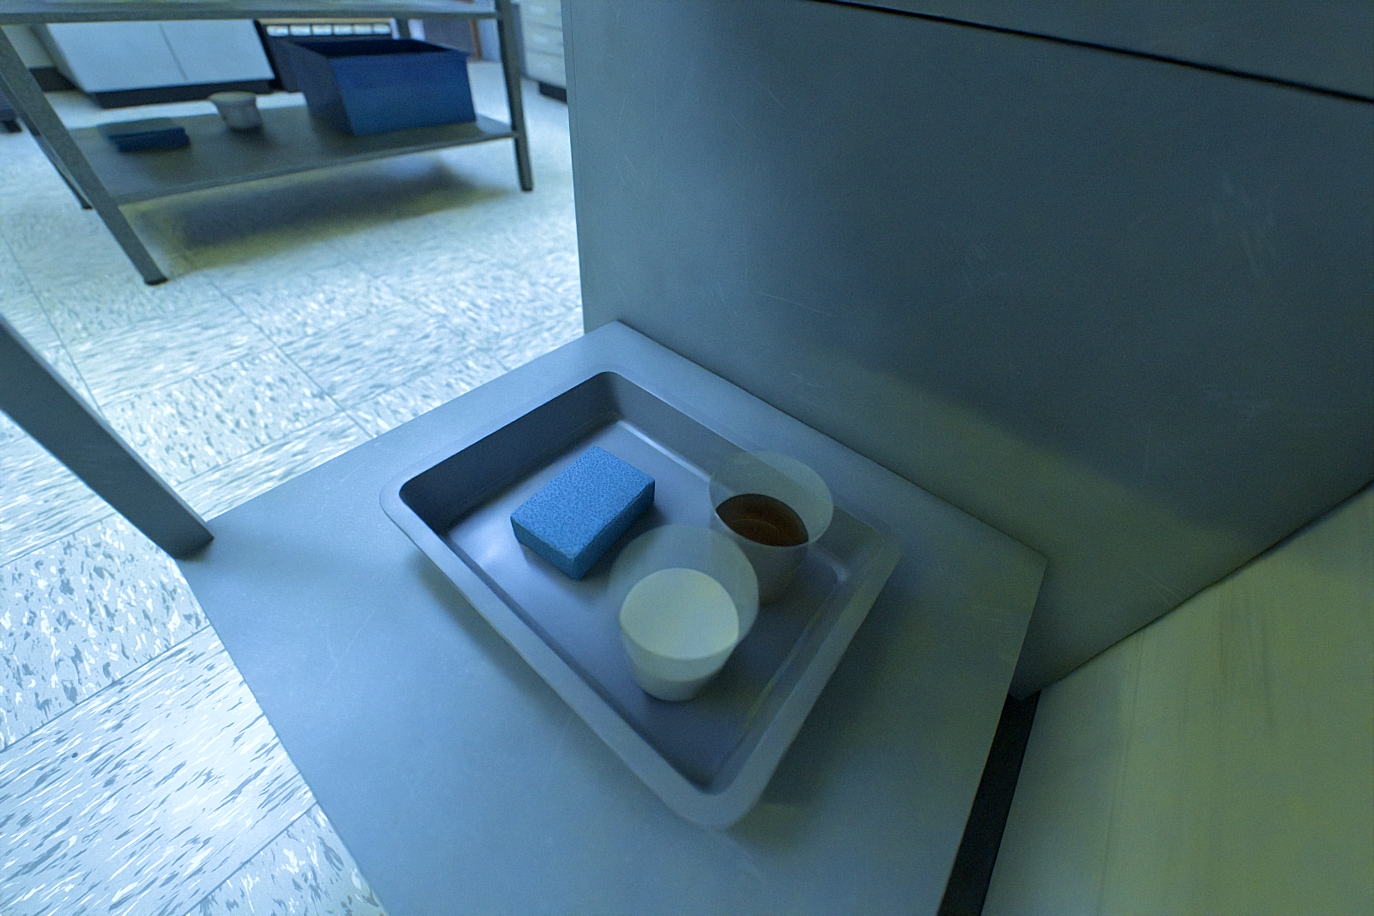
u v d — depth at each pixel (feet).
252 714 1.859
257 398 3.076
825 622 1.246
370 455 1.581
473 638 1.202
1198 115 0.901
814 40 1.236
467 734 1.054
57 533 2.290
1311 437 1.026
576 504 1.364
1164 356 1.120
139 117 6.866
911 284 1.399
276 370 3.281
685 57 1.467
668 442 1.698
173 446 2.738
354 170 6.062
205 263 4.172
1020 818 1.513
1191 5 0.840
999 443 1.475
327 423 2.984
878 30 1.143
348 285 4.131
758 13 1.283
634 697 1.134
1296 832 0.764
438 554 1.154
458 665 1.154
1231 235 0.954
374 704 1.076
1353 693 0.809
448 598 1.268
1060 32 0.960
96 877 1.483
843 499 1.404
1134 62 0.918
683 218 1.780
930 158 1.213
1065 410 1.313
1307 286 0.922
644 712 1.113
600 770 1.032
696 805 0.856
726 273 1.787
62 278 3.813
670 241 1.873
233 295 3.865
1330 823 0.726
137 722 1.794
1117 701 1.415
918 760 1.104
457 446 1.403
